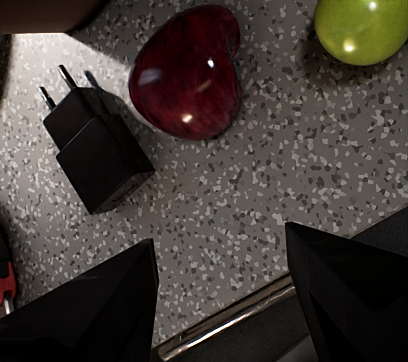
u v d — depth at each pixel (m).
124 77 0.346
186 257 0.337
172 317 0.345
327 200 0.298
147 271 0.134
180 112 0.298
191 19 0.295
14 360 0.072
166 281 0.345
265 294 0.439
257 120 0.311
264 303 0.440
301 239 0.127
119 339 0.110
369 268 0.105
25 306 0.106
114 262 0.126
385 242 1.212
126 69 0.345
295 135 0.303
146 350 0.128
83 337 0.092
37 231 0.386
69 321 0.098
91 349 0.095
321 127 0.296
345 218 0.295
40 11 0.311
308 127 0.299
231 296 0.327
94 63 0.355
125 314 0.115
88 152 0.336
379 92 0.283
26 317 0.101
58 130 0.346
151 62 0.300
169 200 0.339
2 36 0.385
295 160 0.304
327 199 0.298
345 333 0.104
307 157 0.301
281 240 0.311
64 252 0.377
